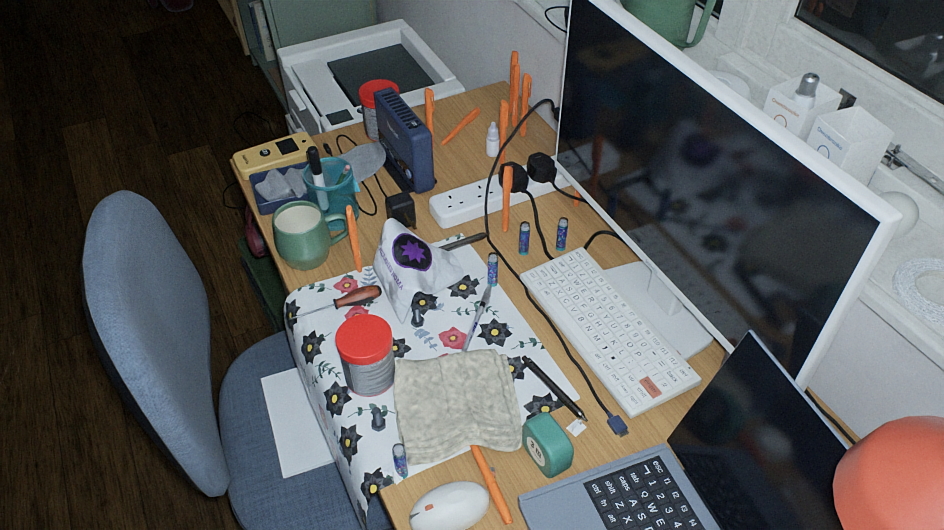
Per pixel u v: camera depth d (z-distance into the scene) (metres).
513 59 1.412
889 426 0.517
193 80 2.945
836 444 0.740
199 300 1.253
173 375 0.985
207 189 2.487
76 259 2.265
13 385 1.949
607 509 0.903
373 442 0.982
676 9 1.193
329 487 1.235
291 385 1.362
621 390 1.009
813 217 0.741
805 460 0.773
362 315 1.011
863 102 1.047
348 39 1.789
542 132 1.460
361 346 0.975
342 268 1.208
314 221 1.224
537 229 1.242
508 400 1.012
